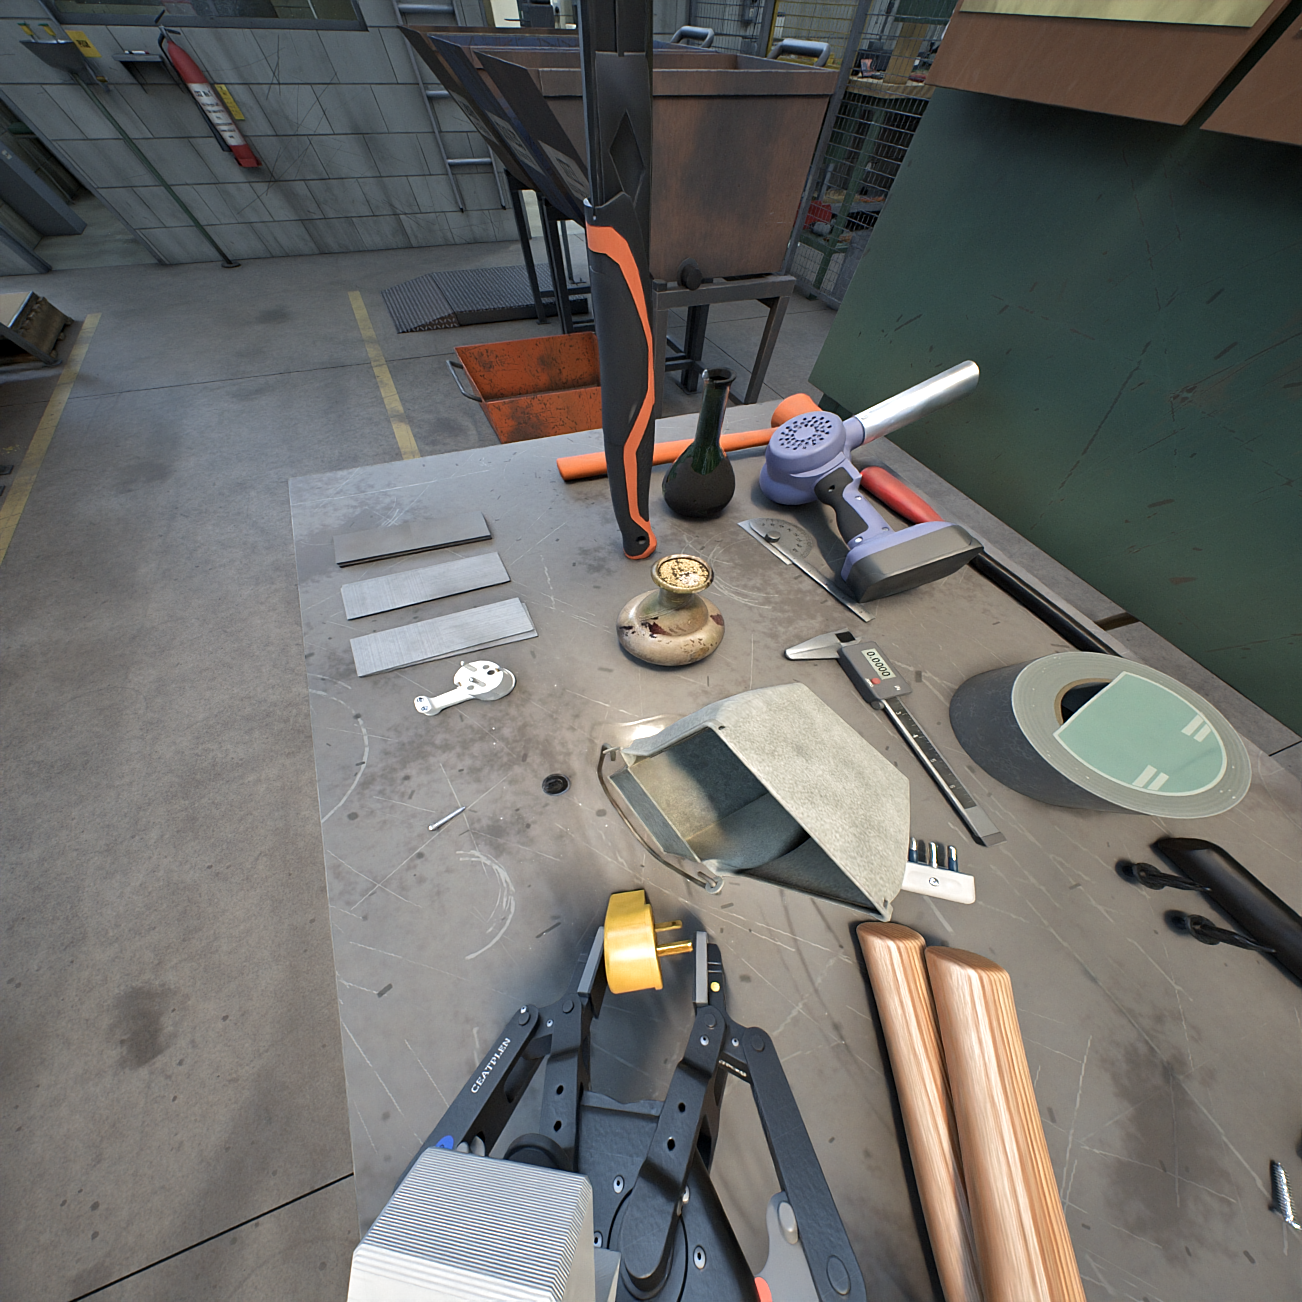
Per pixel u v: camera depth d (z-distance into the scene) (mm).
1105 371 257
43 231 3086
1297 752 1160
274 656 1246
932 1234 151
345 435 1854
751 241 1188
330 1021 814
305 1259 662
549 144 1039
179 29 2116
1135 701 234
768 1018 193
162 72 2210
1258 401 213
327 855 224
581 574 335
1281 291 194
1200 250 208
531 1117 174
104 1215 681
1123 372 250
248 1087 763
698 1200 95
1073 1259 129
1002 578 331
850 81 2023
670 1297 82
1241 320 206
